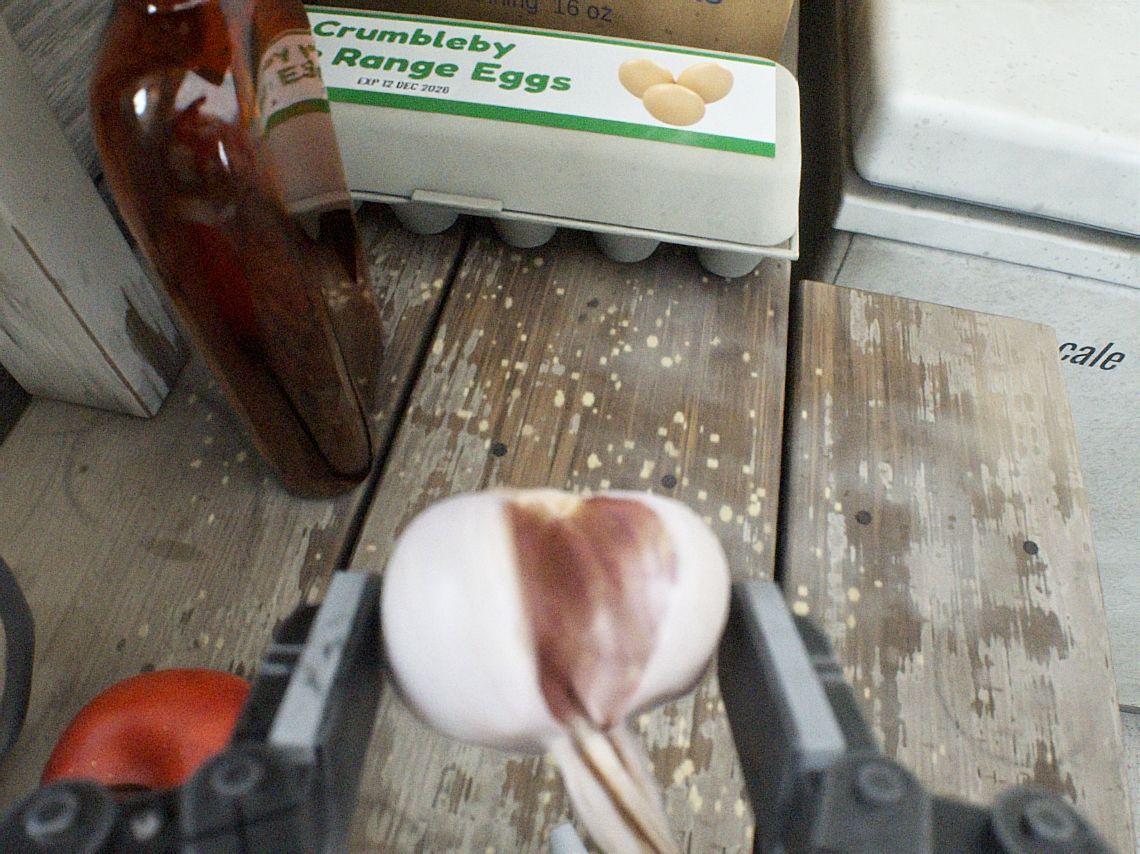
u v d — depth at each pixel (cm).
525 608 10.3
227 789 8.0
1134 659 87.0
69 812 7.5
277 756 8.6
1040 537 30.4
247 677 26.2
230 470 30.5
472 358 34.0
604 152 31.7
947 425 33.2
